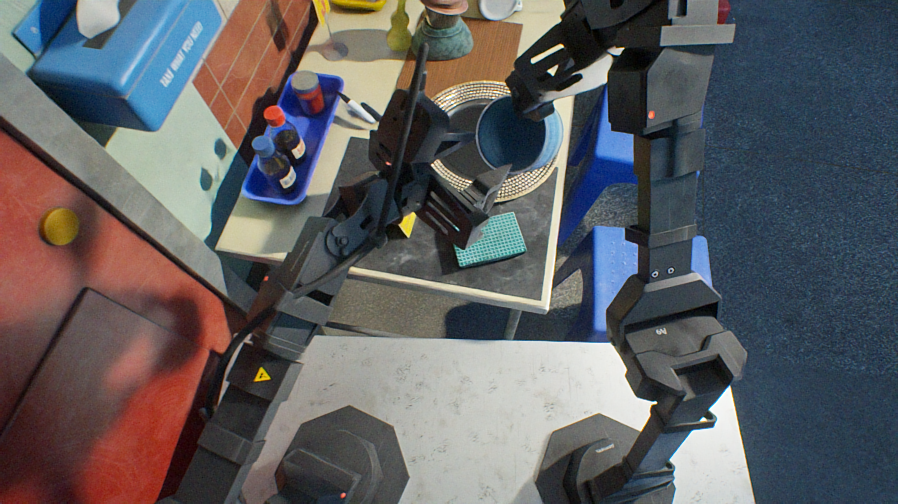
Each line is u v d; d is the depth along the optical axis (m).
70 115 0.592
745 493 0.759
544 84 0.414
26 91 0.487
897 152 1.786
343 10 1.122
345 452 0.720
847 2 2.133
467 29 1.015
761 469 1.342
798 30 2.066
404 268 0.835
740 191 1.729
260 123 1.017
